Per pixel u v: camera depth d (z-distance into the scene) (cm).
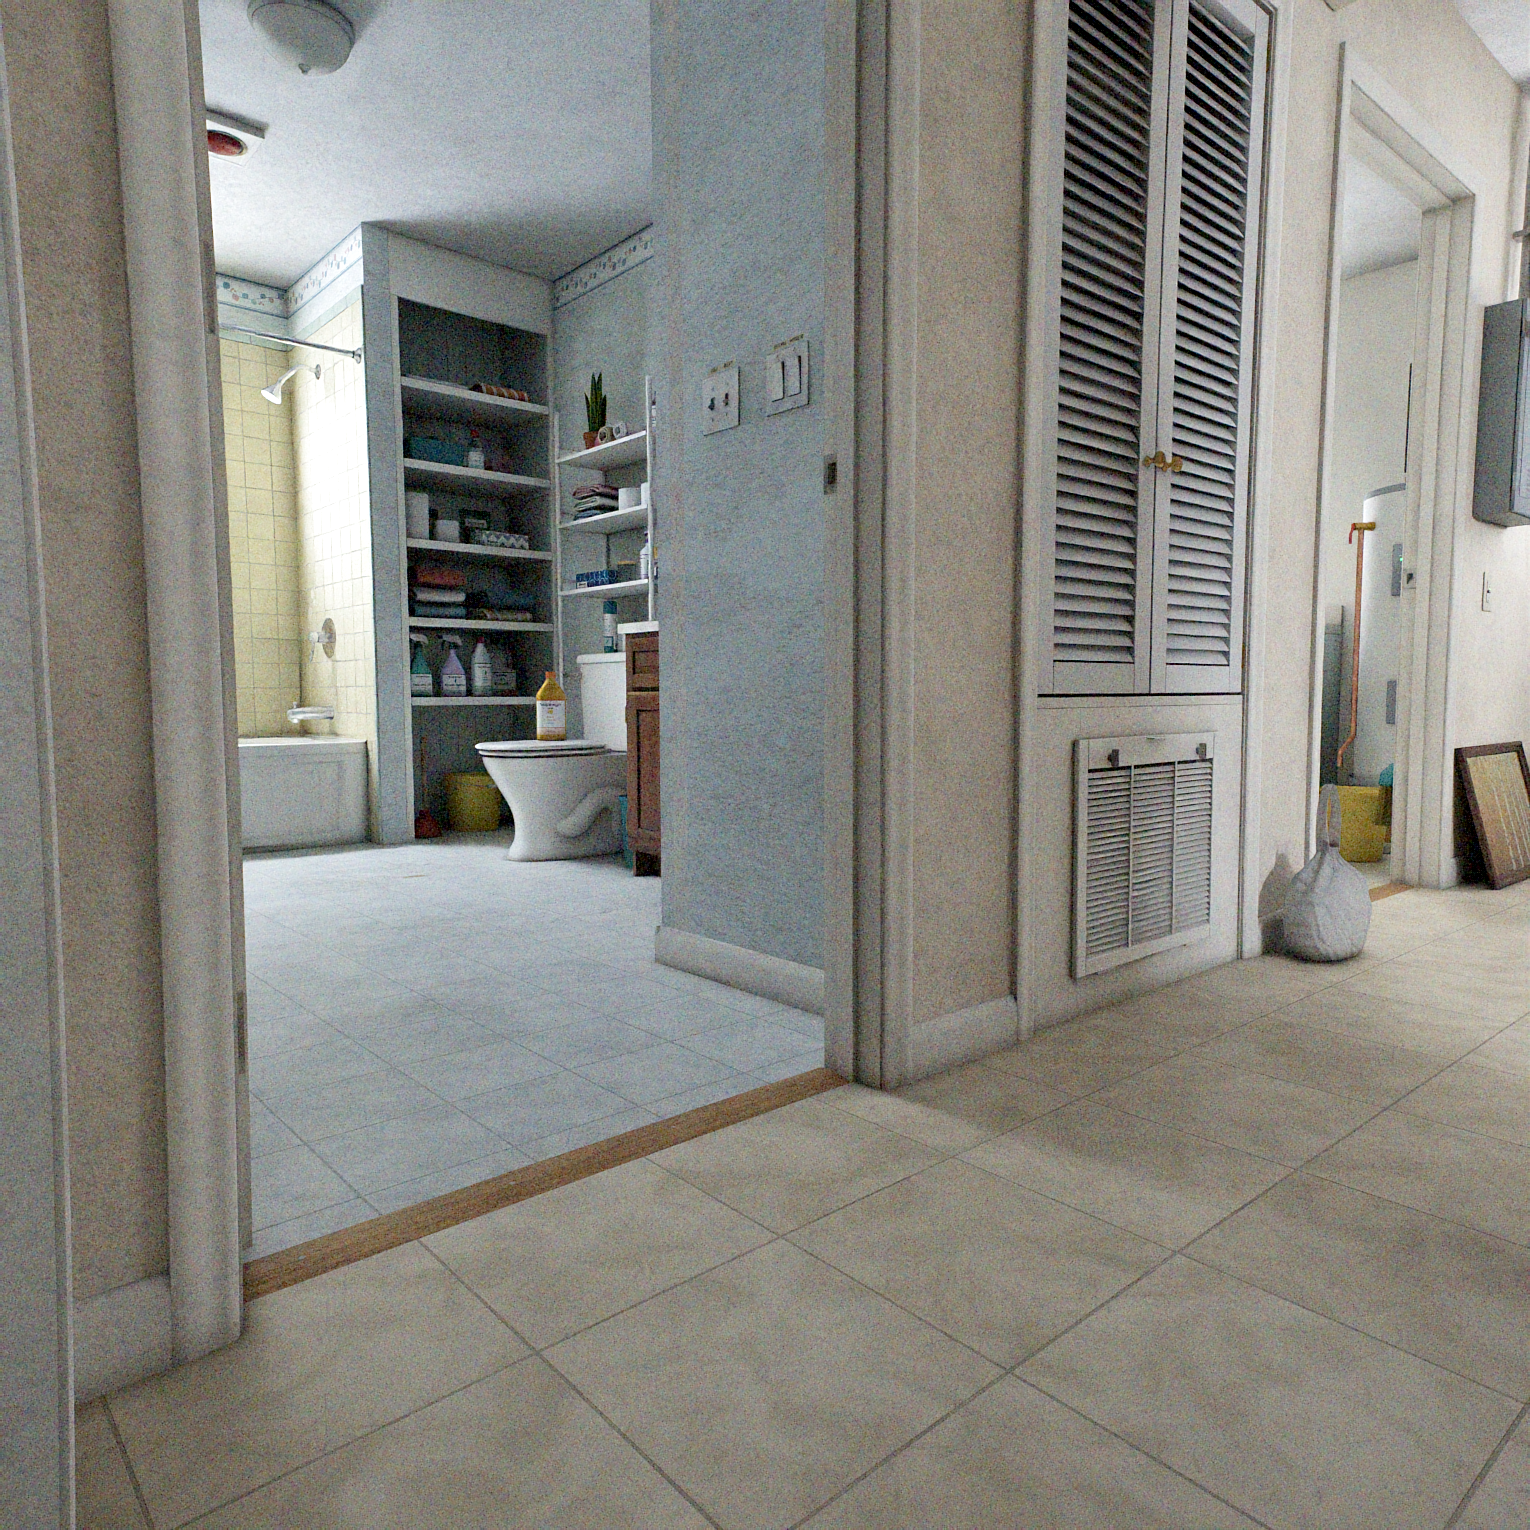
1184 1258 114.3
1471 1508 81.0
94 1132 93.4
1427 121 286.3
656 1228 120.3
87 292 90.4
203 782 96.8
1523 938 261.6
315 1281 110.7
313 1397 92.9
